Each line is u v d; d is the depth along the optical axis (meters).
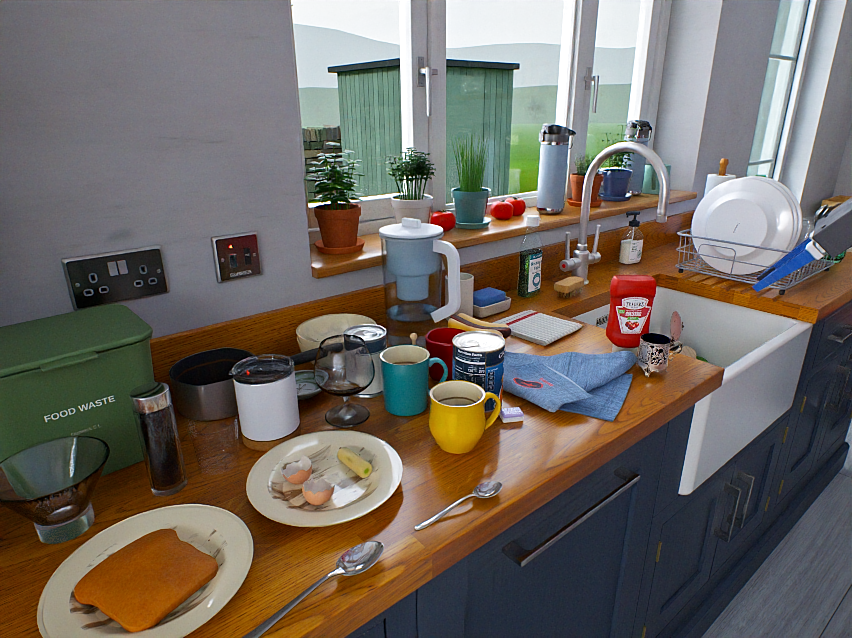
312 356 0.920
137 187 0.886
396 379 0.876
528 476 0.753
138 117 0.860
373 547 0.621
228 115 0.944
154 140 0.883
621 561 1.075
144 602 0.533
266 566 0.609
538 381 0.991
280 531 0.659
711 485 1.281
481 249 1.431
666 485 1.099
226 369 1.007
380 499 0.682
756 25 2.036
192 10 0.867
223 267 1.002
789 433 1.613
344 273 1.182
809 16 2.585
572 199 1.839
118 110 0.841
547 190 1.612
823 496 2.074
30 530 0.664
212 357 0.992
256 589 0.580
